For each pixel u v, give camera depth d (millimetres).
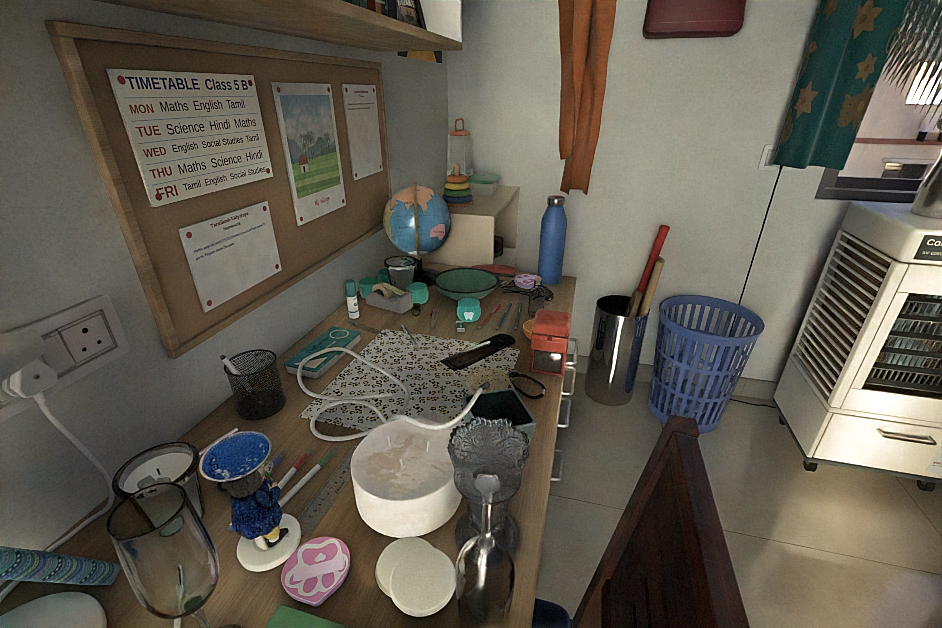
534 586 506
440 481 552
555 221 1204
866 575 1283
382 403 797
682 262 1853
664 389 1915
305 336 1015
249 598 492
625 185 1776
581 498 1522
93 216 556
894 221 1273
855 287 1437
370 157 1199
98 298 566
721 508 1487
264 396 746
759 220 1711
